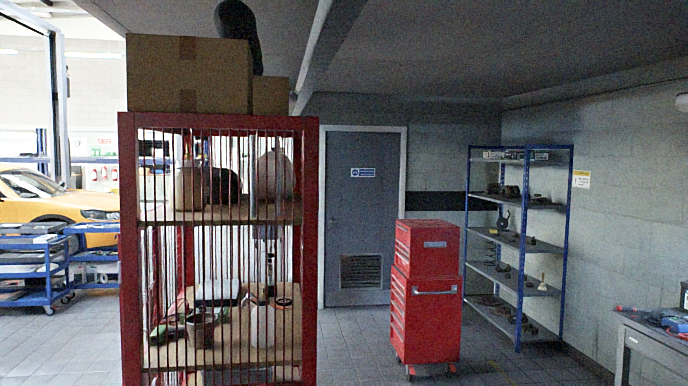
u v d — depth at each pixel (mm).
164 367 1382
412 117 4947
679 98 2627
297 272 2274
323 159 4826
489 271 4647
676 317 2329
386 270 5062
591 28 2212
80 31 13607
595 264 3599
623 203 3307
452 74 3580
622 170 3317
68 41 13582
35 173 7730
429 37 2433
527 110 4584
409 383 3413
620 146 3337
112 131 13996
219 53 1328
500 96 4922
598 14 1989
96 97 13840
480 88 4334
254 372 1853
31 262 4963
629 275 3248
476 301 4942
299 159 2224
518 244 4132
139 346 1348
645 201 3108
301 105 3853
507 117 4986
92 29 13652
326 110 4799
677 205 2859
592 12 1963
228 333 1640
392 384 3394
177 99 1321
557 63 3079
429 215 5078
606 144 3479
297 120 1358
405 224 3441
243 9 1277
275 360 1424
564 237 3988
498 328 4509
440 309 3384
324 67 2071
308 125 1364
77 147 16977
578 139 3804
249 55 1397
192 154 1330
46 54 8385
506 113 5006
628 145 3261
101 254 5302
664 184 2955
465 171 5096
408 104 4927
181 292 2104
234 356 1459
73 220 6477
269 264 1964
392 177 4976
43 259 5071
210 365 1403
